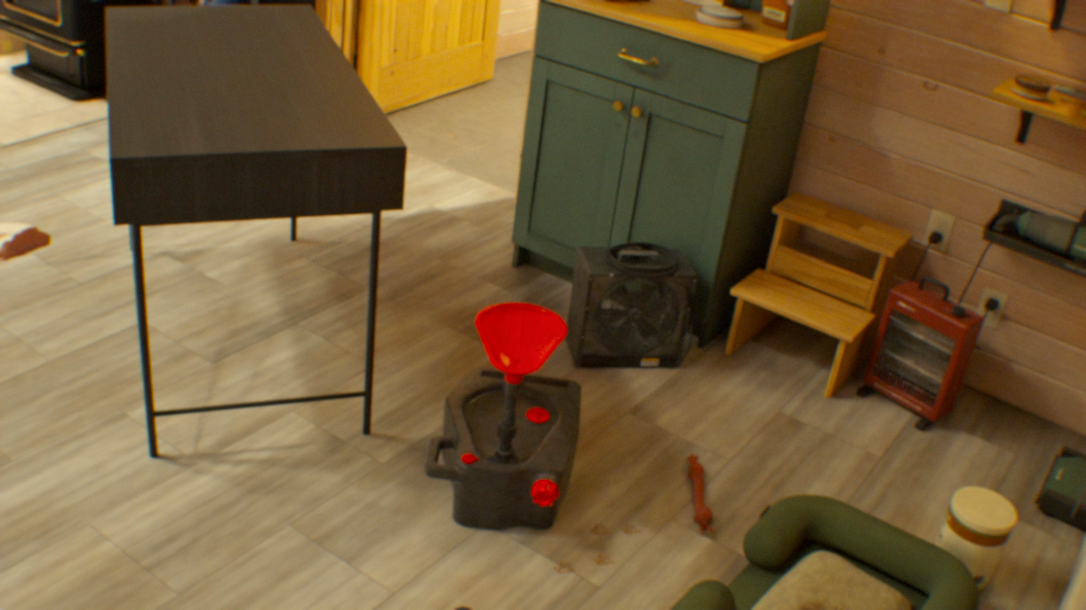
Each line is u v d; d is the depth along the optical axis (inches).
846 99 121.27
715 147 114.47
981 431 116.57
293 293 125.97
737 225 119.74
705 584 84.06
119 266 126.92
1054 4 100.97
